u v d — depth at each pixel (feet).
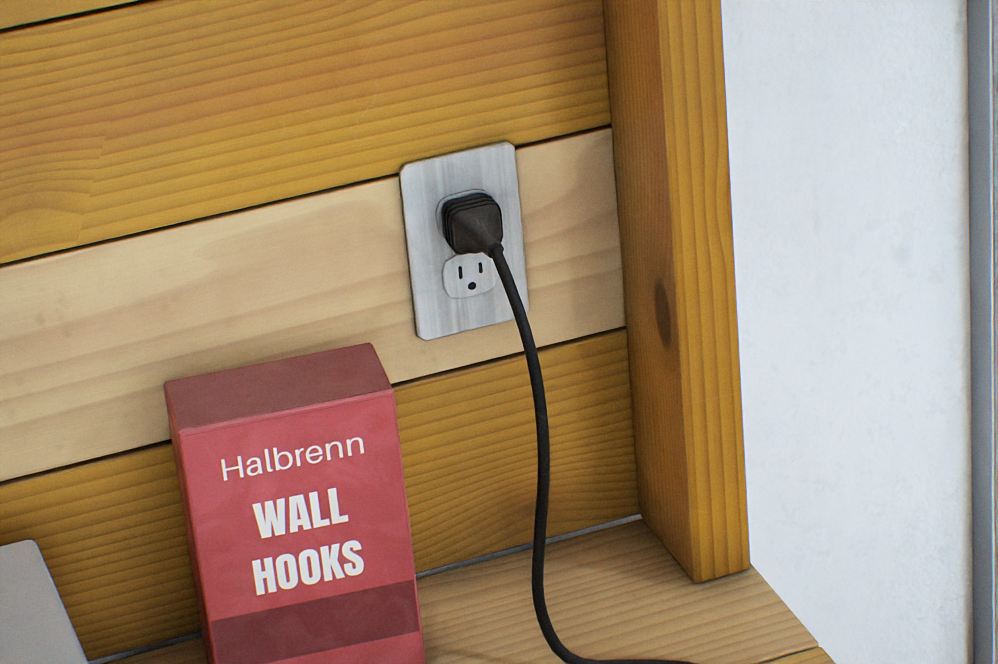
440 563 5.942
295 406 5.247
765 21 5.731
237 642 5.431
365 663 5.522
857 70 5.853
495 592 5.860
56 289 5.385
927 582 6.492
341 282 5.585
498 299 5.698
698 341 5.564
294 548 5.369
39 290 5.374
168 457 5.617
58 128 5.248
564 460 5.938
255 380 5.345
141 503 5.640
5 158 5.238
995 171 5.958
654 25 5.266
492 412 5.829
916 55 5.886
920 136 5.974
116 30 5.206
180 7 5.229
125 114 5.281
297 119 5.404
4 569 5.221
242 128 5.373
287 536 5.354
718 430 5.670
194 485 5.259
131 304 5.451
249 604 5.400
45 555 5.616
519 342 5.781
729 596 5.777
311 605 5.434
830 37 5.798
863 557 6.398
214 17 5.260
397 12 5.381
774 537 6.289
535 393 5.390
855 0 5.781
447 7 5.411
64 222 5.331
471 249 5.493
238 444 5.243
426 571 6.014
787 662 5.566
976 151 5.990
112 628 5.739
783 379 6.117
